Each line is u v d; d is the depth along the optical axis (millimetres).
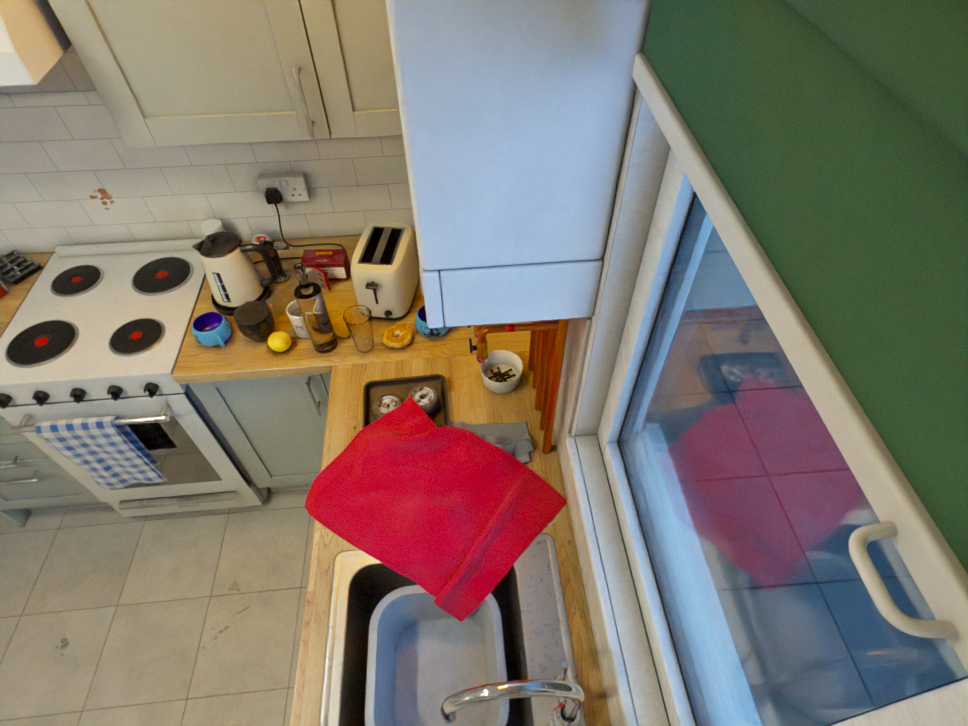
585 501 1190
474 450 1454
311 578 1287
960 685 366
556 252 907
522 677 1222
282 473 2219
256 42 1285
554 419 1367
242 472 2196
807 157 366
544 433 1421
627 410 1120
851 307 335
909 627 272
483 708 1267
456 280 934
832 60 338
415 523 1337
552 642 1194
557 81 702
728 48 456
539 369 1440
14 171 1796
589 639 1199
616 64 693
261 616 2109
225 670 1998
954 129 219
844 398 338
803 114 367
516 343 1732
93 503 2378
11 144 1732
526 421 1549
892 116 296
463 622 1380
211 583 2189
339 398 1607
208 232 1900
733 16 445
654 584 1024
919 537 288
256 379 1768
